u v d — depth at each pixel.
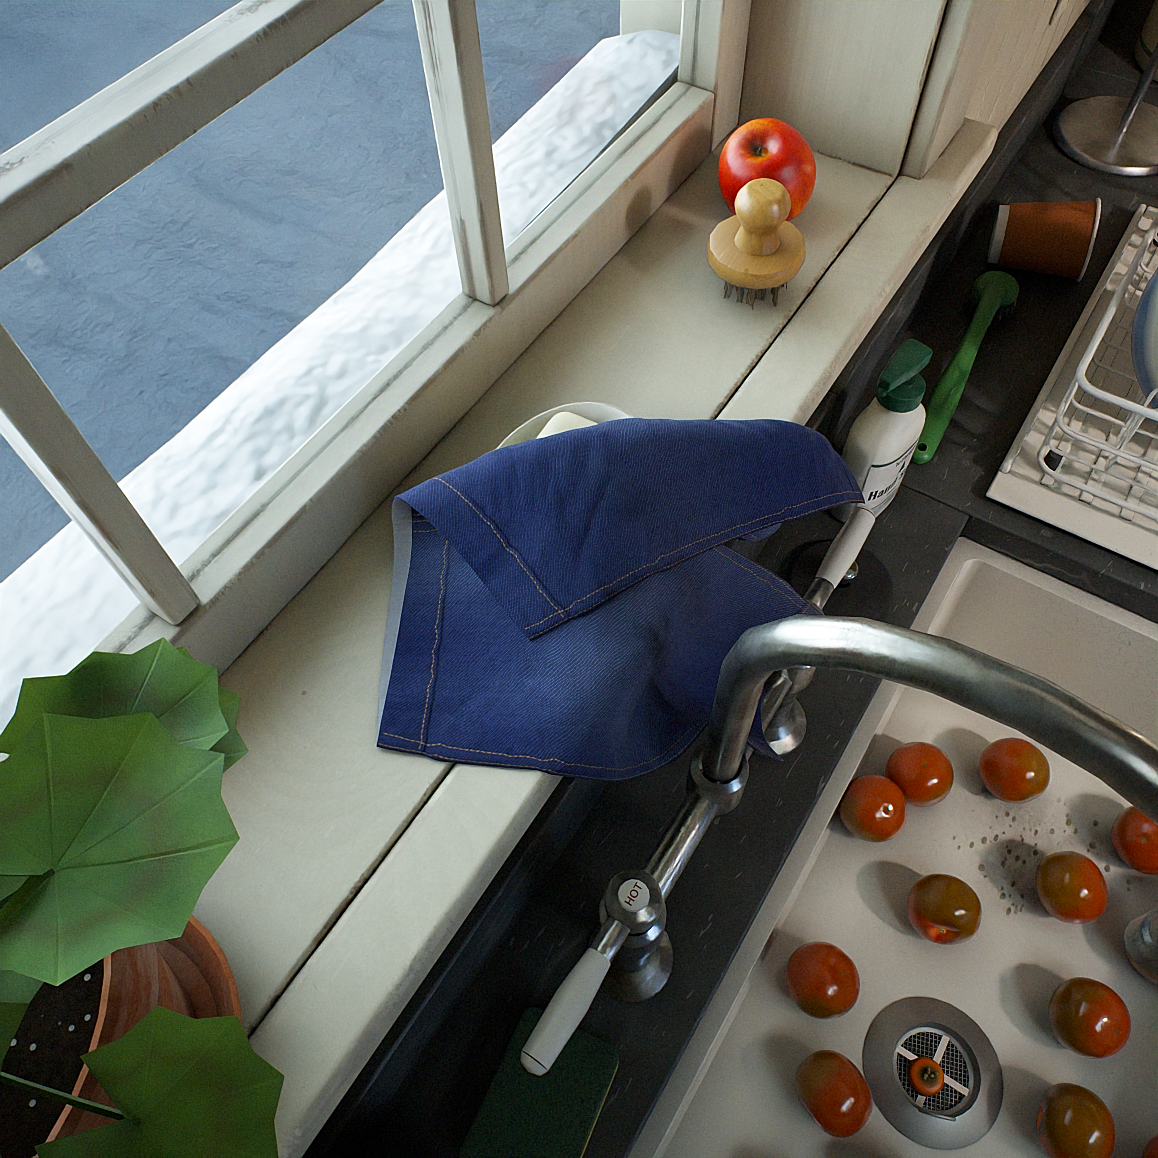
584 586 0.487
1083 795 0.919
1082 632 0.824
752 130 0.631
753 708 0.476
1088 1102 0.730
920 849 0.896
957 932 0.811
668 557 0.506
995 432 0.864
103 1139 0.235
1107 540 0.785
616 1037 0.604
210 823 0.218
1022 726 0.346
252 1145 0.241
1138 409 0.695
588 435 0.501
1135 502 0.802
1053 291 0.961
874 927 0.859
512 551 0.488
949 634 0.928
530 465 0.494
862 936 0.855
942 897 0.812
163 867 0.213
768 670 0.425
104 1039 0.270
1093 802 0.915
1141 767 0.334
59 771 0.223
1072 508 0.804
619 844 0.671
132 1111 0.240
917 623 0.797
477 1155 0.544
